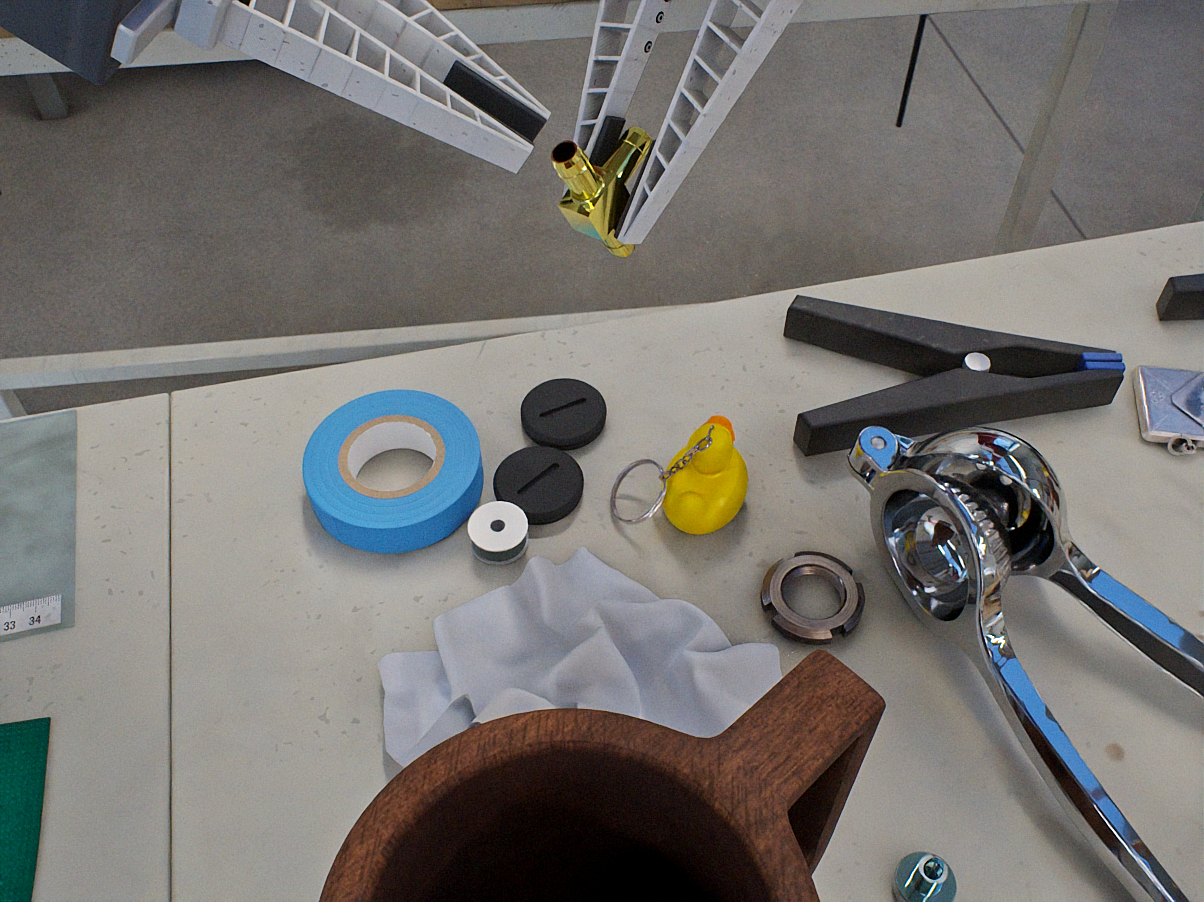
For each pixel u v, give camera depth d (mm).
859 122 1932
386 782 452
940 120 1934
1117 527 522
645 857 345
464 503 516
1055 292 612
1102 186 1829
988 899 424
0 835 439
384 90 341
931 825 440
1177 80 1995
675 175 362
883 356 576
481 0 783
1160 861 432
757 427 558
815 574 504
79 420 564
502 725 277
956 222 1781
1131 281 616
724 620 494
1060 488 463
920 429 548
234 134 1925
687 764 273
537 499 521
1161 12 2120
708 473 507
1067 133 1308
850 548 516
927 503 490
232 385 577
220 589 505
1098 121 1929
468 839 304
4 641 490
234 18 325
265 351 1446
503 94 360
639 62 367
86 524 527
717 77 345
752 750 276
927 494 456
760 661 463
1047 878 428
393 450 551
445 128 350
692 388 573
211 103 1977
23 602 500
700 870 319
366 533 503
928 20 2111
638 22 355
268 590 505
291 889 428
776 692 287
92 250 1758
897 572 496
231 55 796
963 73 2013
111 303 1689
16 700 474
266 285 1709
